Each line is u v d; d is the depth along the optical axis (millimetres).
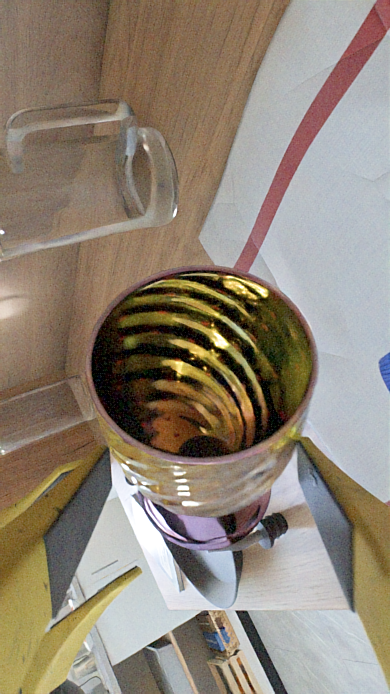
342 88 245
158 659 2884
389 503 307
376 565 92
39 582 106
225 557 570
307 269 308
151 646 3021
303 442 168
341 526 113
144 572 2916
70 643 267
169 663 2780
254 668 2918
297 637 2536
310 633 2398
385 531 101
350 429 318
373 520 106
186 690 2741
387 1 212
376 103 231
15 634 93
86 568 2846
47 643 270
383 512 110
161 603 2861
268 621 2798
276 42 272
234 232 364
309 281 309
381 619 90
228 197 357
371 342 280
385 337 270
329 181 271
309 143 275
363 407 302
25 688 284
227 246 377
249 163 325
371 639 97
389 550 93
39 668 275
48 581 112
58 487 137
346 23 232
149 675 3208
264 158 311
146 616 2809
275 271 336
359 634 2025
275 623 2723
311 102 265
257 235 342
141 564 2932
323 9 240
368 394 295
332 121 257
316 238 292
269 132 300
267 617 2793
